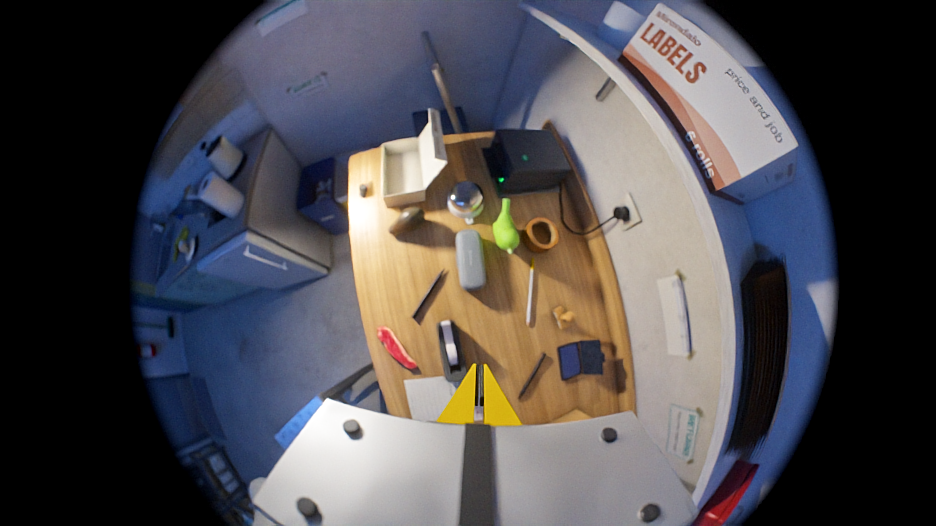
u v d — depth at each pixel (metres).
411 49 0.541
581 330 0.641
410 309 0.569
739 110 0.053
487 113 1.088
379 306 0.555
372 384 1.278
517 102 0.836
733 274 0.125
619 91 0.350
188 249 0.327
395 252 0.585
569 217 0.697
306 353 1.213
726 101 0.062
